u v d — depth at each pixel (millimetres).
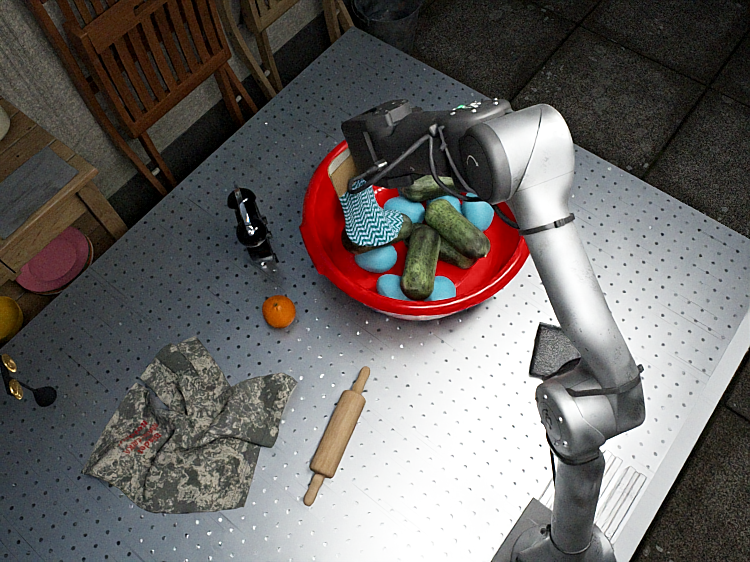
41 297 1626
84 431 1006
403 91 1305
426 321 1069
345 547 912
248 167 1232
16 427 1014
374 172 667
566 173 465
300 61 2479
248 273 1125
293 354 1052
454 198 1112
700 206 2204
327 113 1286
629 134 2360
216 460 975
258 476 963
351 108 1290
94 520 943
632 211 1150
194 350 1056
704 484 1783
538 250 470
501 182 459
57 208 1334
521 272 1103
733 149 2309
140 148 2044
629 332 1044
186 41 1745
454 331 1058
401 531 919
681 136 2346
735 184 2239
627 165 2296
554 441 526
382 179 688
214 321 1085
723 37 2568
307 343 1059
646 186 1174
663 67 2505
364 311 1082
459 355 1039
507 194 471
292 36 2354
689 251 1108
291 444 984
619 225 1138
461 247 1024
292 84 1327
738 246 1109
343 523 928
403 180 669
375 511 933
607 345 457
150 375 1030
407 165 631
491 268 1104
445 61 2565
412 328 1064
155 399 1026
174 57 1743
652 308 1062
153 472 947
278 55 2345
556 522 665
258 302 1098
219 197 1203
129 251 1156
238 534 926
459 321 1076
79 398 1032
